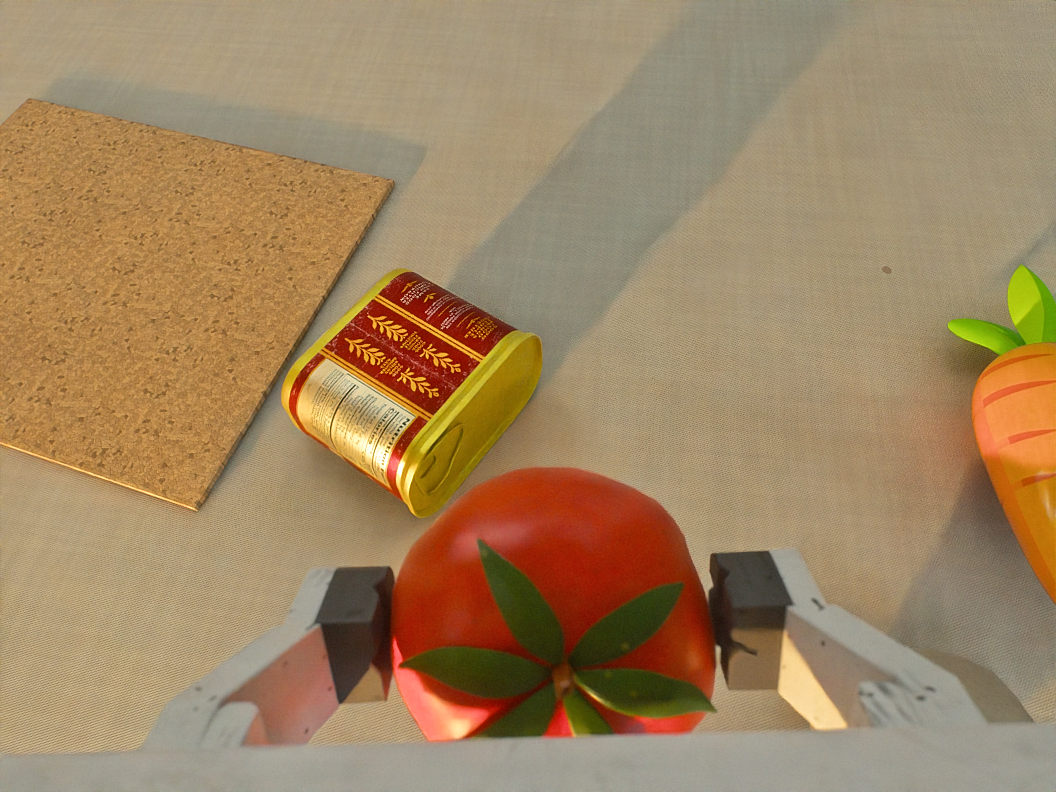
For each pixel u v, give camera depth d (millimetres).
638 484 369
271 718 113
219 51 565
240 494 374
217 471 376
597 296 430
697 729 311
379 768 84
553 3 581
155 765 86
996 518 353
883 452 373
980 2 561
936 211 454
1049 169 469
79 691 328
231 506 371
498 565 113
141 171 492
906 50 535
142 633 340
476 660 112
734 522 357
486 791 80
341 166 495
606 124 506
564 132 504
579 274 439
